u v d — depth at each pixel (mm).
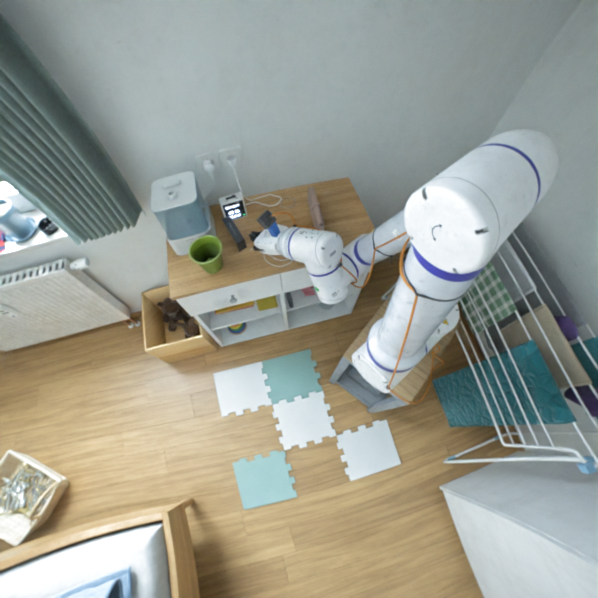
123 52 622
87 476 1437
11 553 1049
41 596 879
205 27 625
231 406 1620
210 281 1049
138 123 787
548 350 912
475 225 283
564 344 849
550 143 330
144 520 1045
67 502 1381
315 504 1417
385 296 1911
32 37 567
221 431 1571
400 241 664
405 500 1417
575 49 832
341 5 655
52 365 1697
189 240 1020
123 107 731
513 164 305
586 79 822
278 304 1515
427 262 405
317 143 1061
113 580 823
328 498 1430
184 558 1058
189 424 1581
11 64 513
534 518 841
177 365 1720
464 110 1049
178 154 933
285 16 647
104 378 1674
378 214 1589
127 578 876
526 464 1272
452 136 1169
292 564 1291
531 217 1134
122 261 1335
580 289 995
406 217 360
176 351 1577
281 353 1758
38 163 676
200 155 960
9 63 510
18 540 1235
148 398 1634
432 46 797
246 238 1125
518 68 930
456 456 1489
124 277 1451
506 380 977
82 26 569
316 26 684
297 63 763
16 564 1055
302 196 1213
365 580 1260
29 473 1420
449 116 1064
